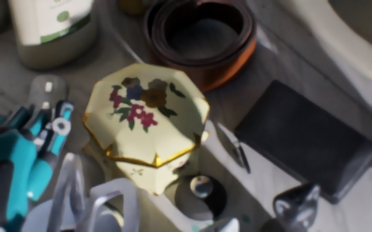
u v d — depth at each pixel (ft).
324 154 2.297
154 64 2.547
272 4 2.814
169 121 2.218
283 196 1.906
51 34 2.471
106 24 2.746
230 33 2.723
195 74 2.463
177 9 2.607
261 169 2.371
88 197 2.222
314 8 2.752
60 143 1.561
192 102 2.273
